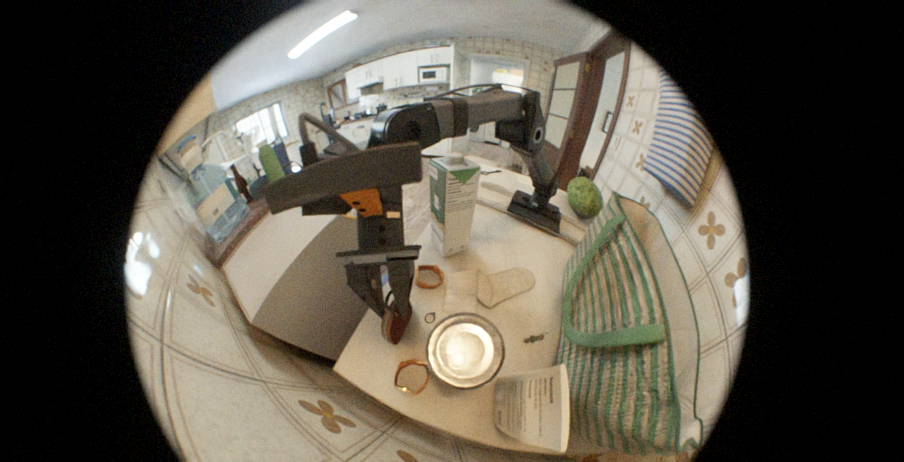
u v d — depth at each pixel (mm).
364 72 1443
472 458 229
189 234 145
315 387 246
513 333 325
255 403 85
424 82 1554
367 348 311
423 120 136
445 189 272
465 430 231
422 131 147
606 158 492
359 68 1351
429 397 265
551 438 109
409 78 1543
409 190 2018
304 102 1785
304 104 1827
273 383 148
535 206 500
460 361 195
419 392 254
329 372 407
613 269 193
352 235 382
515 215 524
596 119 1125
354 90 1807
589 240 292
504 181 682
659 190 187
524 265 418
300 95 1556
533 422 138
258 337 234
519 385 180
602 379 140
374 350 309
